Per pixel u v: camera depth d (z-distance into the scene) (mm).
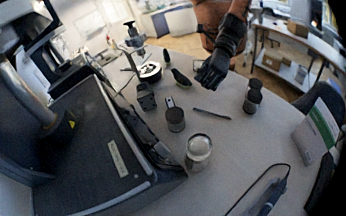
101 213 121
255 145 228
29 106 172
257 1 1679
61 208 113
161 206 233
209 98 425
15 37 109
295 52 1039
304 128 99
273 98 276
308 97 142
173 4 3423
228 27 237
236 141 272
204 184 234
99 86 320
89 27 3237
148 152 180
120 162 153
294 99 722
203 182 240
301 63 828
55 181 154
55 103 378
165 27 3669
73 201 121
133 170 139
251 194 144
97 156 172
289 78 781
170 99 459
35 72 795
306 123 93
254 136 247
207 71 237
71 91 389
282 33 587
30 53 444
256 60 1297
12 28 78
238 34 228
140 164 142
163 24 3584
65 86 552
